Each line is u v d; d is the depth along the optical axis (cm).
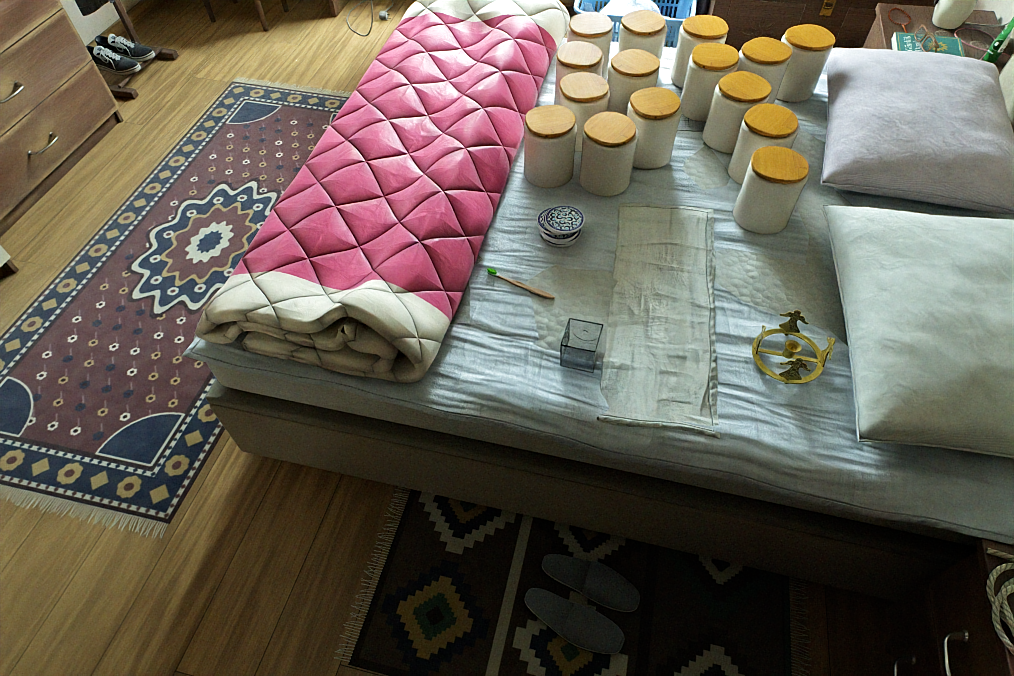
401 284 141.7
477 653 161.0
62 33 262.3
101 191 271.4
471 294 156.9
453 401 138.6
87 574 175.7
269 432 174.6
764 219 163.8
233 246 249.6
